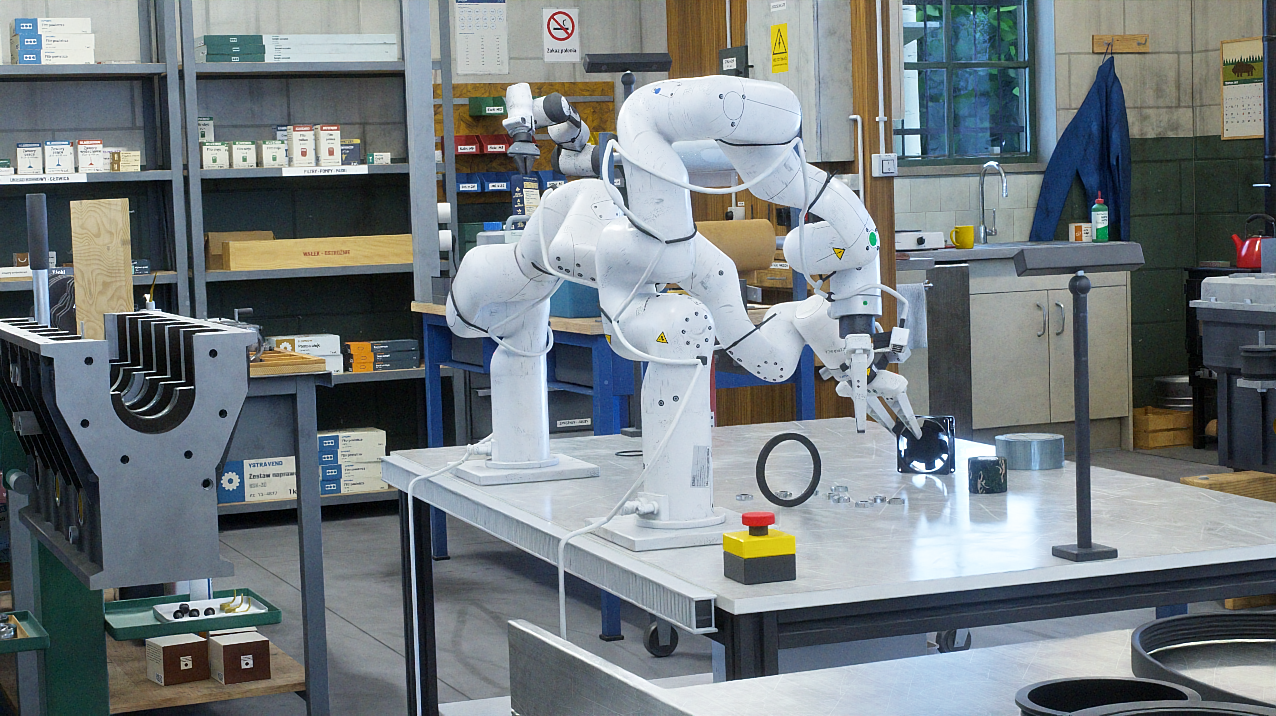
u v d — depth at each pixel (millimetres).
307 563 4517
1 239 8126
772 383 6038
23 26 7691
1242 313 3715
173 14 7809
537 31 8896
